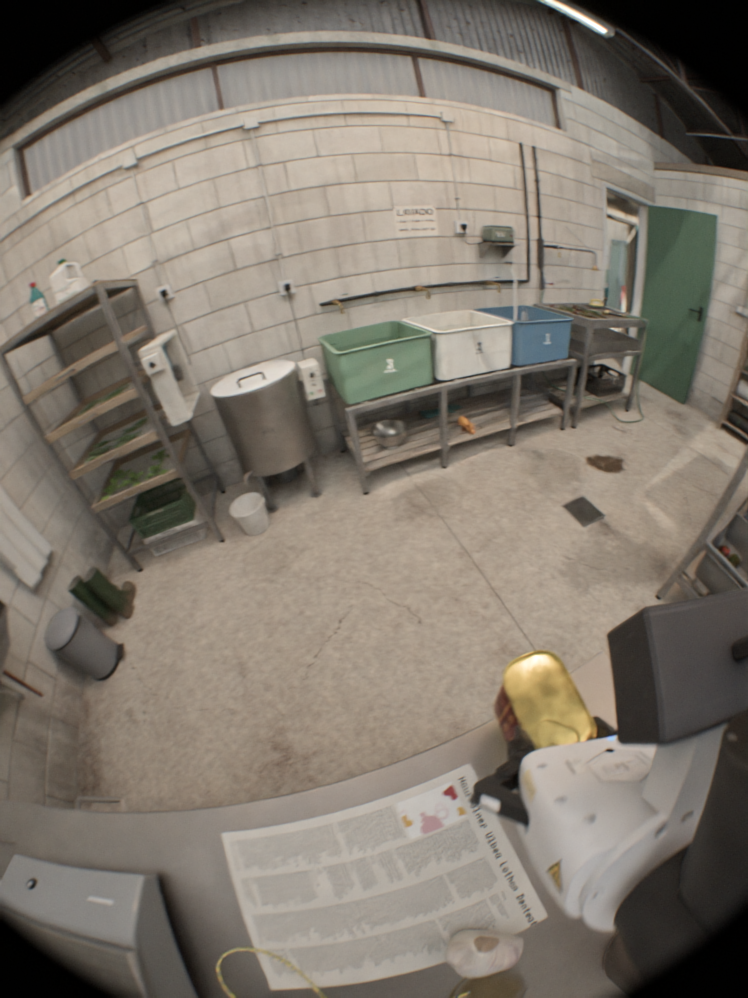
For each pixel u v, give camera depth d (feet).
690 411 7.677
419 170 4.465
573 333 7.611
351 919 0.550
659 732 0.198
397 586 5.030
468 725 3.363
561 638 3.913
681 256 5.468
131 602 5.319
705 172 2.978
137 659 4.486
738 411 6.214
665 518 4.952
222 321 5.448
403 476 6.994
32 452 4.366
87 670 3.900
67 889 0.353
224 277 4.926
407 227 5.272
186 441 5.982
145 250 4.003
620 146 4.034
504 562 5.021
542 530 5.351
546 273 6.642
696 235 4.525
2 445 3.518
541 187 5.014
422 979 0.338
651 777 0.240
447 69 2.862
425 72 2.934
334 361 5.354
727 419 6.340
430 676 3.916
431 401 8.181
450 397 8.279
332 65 2.582
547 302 7.211
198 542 6.426
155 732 3.557
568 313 6.086
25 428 4.195
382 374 5.389
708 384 7.039
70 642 3.555
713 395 6.992
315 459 7.995
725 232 3.751
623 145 3.994
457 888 0.602
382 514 6.244
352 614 4.778
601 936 0.299
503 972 0.305
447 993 0.274
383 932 0.505
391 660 4.165
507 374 5.968
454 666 3.960
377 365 5.258
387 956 0.427
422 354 5.369
